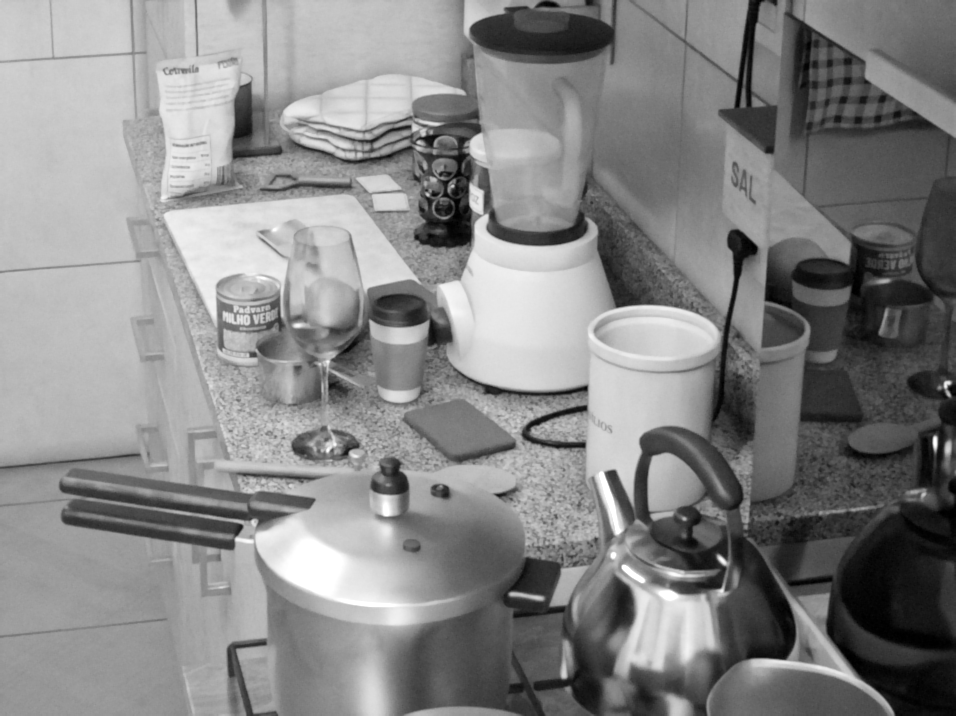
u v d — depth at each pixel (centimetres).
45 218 376.8
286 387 214.8
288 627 158.6
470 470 198.8
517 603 157.2
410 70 314.4
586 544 188.3
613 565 164.6
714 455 160.0
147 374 320.8
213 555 237.4
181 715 313.8
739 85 206.1
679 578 161.2
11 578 353.2
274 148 291.7
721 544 163.4
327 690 157.3
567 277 214.0
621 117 247.7
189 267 249.5
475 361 217.3
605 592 164.0
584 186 230.2
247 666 179.0
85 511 169.9
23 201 375.0
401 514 161.2
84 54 367.8
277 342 220.7
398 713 156.3
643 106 239.5
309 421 211.8
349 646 155.0
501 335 214.7
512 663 173.2
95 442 393.6
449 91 299.6
